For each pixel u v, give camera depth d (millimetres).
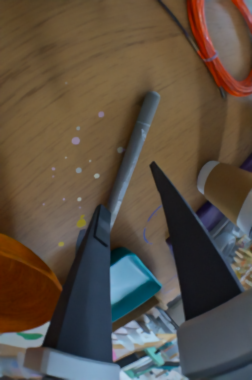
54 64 98
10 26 67
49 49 91
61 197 148
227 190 178
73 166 141
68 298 63
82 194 156
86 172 149
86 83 116
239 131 232
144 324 337
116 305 274
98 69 114
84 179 151
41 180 133
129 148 149
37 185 133
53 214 151
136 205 192
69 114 121
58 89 109
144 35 113
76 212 161
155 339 1003
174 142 179
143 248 234
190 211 53
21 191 128
